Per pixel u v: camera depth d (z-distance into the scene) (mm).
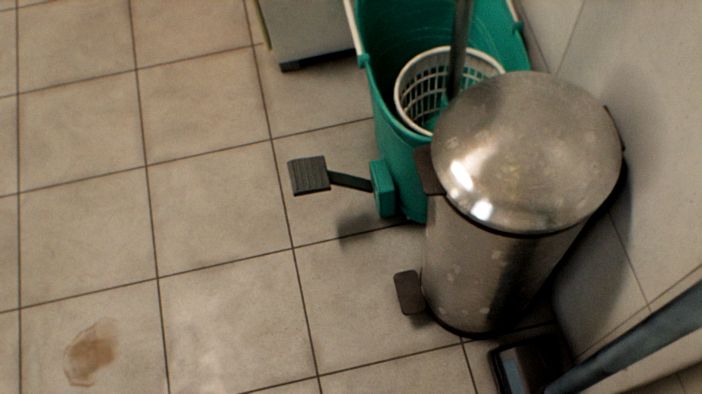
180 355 807
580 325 716
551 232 471
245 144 926
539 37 639
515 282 585
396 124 613
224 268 851
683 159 433
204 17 1025
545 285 812
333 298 827
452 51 581
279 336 811
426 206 782
